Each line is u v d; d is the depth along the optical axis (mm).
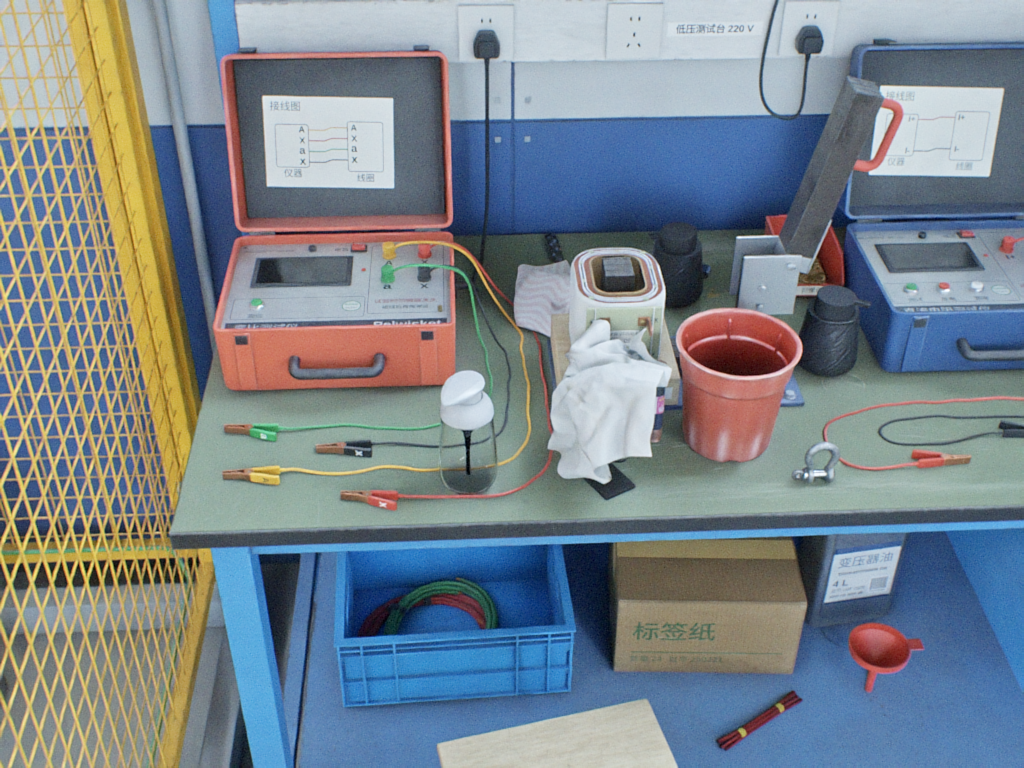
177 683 2165
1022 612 1950
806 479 1651
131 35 1892
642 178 2164
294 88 1918
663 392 1677
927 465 1685
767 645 2167
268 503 1620
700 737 2101
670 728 2115
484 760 1687
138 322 2165
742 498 1635
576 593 2367
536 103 2069
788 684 2194
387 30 1914
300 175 1968
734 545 2213
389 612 2288
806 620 2310
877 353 1870
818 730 2114
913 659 2242
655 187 2176
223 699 2277
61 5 1927
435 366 1791
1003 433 1736
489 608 2279
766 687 2188
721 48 1963
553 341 1853
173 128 2027
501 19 1905
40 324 2175
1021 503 1631
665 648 2174
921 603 2353
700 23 1936
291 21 1898
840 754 2075
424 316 1796
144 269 2035
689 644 2167
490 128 2092
